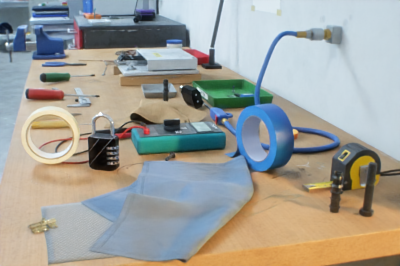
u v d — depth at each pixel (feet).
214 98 4.093
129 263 1.899
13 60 24.626
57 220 2.217
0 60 24.629
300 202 2.434
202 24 7.201
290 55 4.527
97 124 3.670
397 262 2.394
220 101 4.104
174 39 7.869
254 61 5.375
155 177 2.592
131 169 2.827
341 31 3.659
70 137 3.331
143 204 2.269
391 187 2.615
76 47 8.871
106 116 2.736
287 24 4.544
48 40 6.565
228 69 5.917
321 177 2.743
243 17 5.607
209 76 5.484
